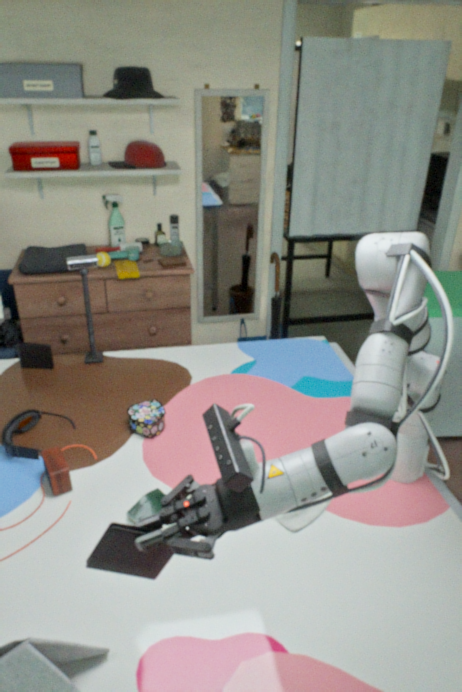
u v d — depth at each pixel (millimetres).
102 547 712
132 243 2548
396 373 752
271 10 2367
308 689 854
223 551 1093
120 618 958
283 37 2415
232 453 626
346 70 2824
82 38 2276
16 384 1642
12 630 935
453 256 3150
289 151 4294
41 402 1558
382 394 736
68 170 2321
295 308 4209
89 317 1707
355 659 898
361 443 697
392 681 867
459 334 2404
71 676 867
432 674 878
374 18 4397
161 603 986
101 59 2326
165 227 2728
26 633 931
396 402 744
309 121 2907
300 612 974
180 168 2402
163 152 2556
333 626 950
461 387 2544
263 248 2888
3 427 1450
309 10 5670
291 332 3833
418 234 818
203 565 1062
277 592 1010
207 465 1325
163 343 2548
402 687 859
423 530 1149
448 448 2696
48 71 2102
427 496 1240
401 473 1265
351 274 4786
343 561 1075
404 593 1012
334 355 1834
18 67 2076
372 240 835
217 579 1033
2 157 2428
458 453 2663
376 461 688
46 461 1227
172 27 2322
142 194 2628
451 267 3183
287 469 709
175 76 2414
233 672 876
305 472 703
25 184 2501
